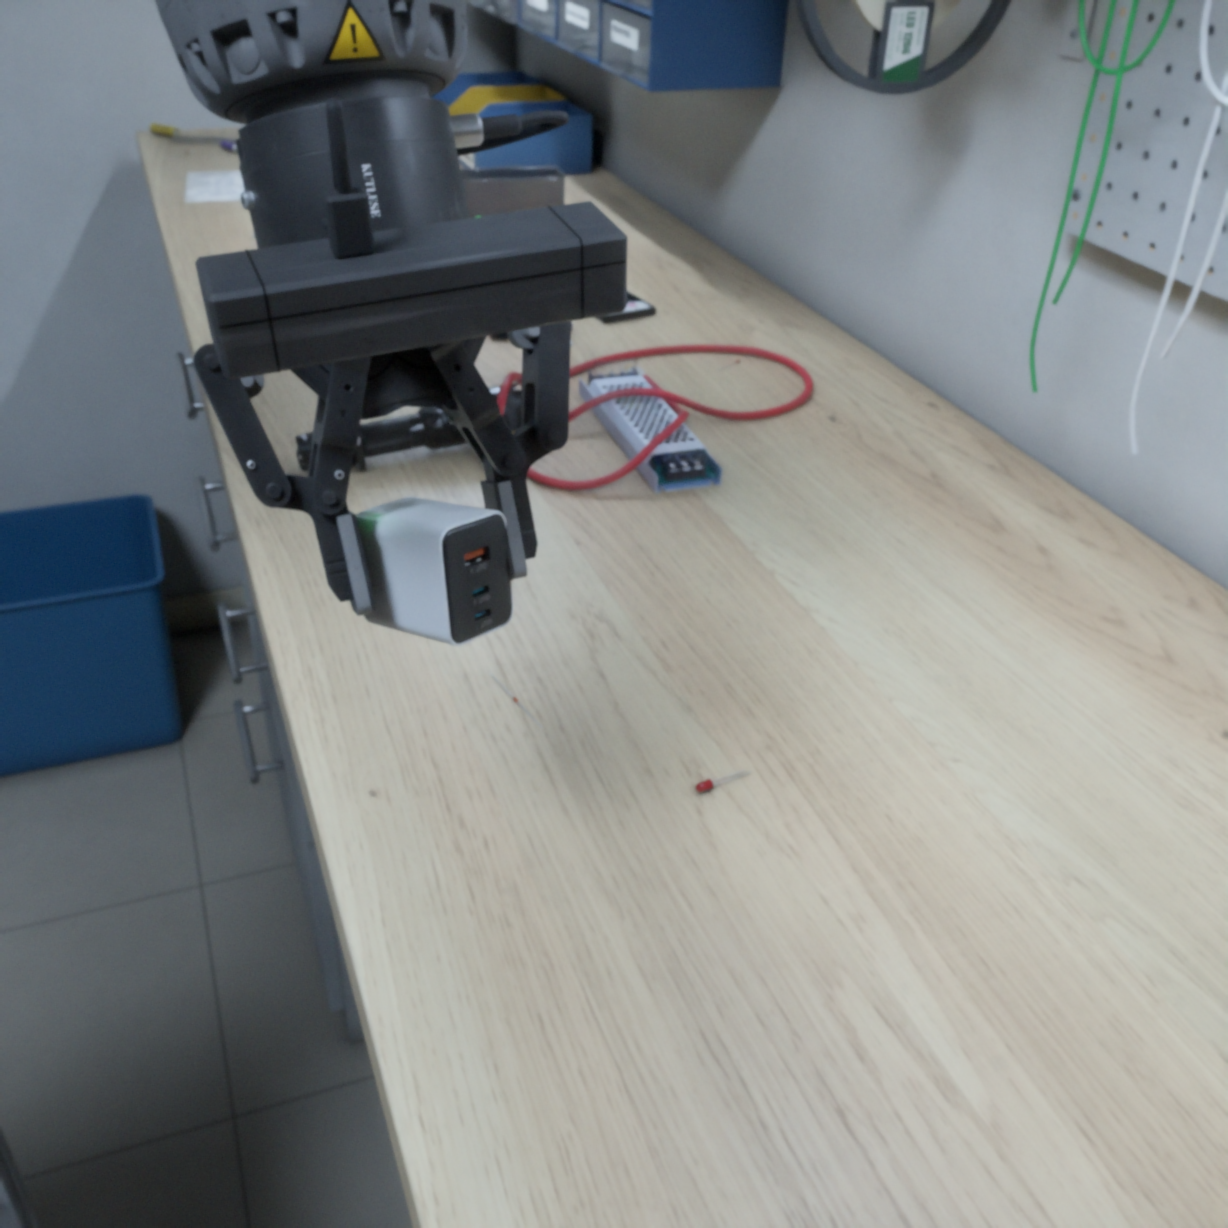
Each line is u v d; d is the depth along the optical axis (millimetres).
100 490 2116
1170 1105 476
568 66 1772
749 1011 508
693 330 1177
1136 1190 446
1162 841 601
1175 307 808
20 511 2022
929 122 1016
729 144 1352
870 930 547
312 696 677
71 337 1968
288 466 910
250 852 1829
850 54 1105
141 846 1833
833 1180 446
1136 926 554
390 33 385
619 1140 456
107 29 1766
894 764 644
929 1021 506
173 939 1685
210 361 413
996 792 628
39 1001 1592
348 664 703
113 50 1782
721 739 657
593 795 616
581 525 849
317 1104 1479
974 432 999
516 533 460
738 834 596
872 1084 480
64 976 1627
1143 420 851
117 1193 1377
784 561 816
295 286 340
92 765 1982
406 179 403
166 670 1950
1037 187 910
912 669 717
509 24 1958
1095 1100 477
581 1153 452
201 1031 1561
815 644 735
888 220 1095
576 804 610
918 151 1037
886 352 1134
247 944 1682
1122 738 668
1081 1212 438
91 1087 1489
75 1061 1519
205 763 1995
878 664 720
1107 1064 491
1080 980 527
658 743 652
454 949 530
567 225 373
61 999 1596
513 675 699
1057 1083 483
